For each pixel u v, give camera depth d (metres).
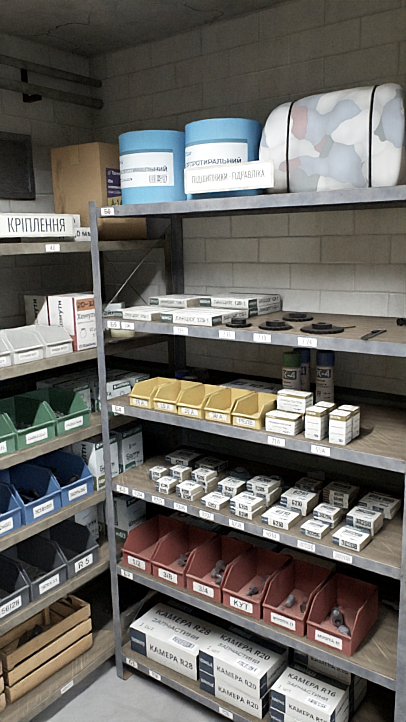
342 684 2.098
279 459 2.473
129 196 2.095
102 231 2.301
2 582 2.261
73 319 2.224
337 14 2.021
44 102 2.537
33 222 2.001
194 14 2.204
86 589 2.971
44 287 2.632
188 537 2.501
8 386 2.534
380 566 1.729
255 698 2.144
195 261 2.551
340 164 1.673
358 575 2.313
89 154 2.268
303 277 2.266
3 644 2.534
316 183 1.728
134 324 2.135
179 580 2.257
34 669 2.408
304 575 2.194
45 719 2.325
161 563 2.369
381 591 2.206
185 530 2.478
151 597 2.891
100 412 2.509
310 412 1.806
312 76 2.110
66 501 2.287
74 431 2.272
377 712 2.164
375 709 2.178
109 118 2.695
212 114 2.375
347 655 1.876
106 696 2.435
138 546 2.502
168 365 2.708
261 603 2.058
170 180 2.062
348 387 2.236
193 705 2.377
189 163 1.937
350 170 1.662
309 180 1.738
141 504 2.643
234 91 2.302
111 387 2.439
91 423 2.365
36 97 2.403
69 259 2.728
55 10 2.133
